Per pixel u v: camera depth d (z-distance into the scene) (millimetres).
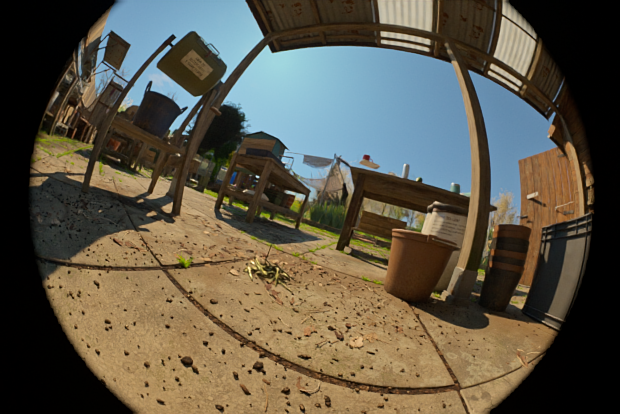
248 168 1881
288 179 1884
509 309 290
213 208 1504
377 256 1759
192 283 253
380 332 266
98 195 299
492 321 242
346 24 1030
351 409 74
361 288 558
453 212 714
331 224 4767
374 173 1451
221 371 98
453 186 1312
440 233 716
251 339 178
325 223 4789
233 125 17890
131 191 632
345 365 160
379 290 571
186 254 362
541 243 246
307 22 1219
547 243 202
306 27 1175
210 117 1212
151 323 107
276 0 931
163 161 854
